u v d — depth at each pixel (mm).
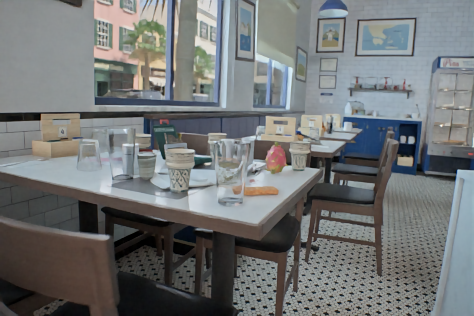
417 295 1750
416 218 3066
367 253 2277
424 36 5298
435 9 5180
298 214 1634
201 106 2902
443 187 4409
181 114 2372
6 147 1337
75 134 1452
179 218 743
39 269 448
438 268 2067
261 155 1749
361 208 1964
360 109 5594
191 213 728
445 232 2715
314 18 5986
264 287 1801
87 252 421
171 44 2414
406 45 5412
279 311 1330
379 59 5628
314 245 2315
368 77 5738
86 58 1668
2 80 1291
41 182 935
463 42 5078
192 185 932
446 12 5121
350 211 1988
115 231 1991
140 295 895
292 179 1103
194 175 1036
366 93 5784
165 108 2273
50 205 1561
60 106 1560
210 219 709
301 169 1239
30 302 910
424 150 5257
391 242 2481
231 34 3147
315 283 1860
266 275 1933
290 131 2023
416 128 5507
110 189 881
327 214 3107
